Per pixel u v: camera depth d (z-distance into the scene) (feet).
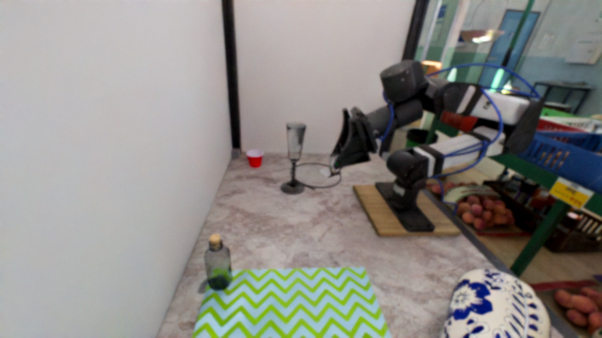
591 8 13.341
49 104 0.531
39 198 0.513
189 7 1.353
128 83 0.812
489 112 1.640
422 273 1.433
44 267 0.527
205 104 1.693
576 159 2.844
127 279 0.828
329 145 2.933
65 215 0.577
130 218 0.838
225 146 2.393
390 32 2.395
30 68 0.489
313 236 1.660
